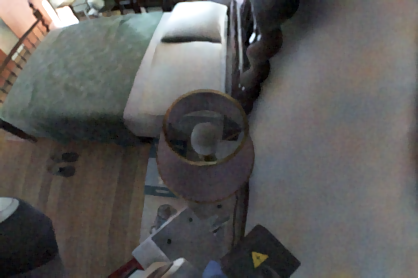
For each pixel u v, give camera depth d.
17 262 0.059
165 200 0.559
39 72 0.943
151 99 0.729
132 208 1.166
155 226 0.419
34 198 1.136
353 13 0.128
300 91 0.273
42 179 1.204
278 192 0.335
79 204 1.152
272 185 0.374
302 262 0.200
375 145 0.117
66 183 1.206
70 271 0.948
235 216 0.543
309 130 0.240
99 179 1.233
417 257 0.056
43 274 0.075
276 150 0.373
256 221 0.453
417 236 0.062
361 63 0.131
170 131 0.883
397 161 0.092
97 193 1.192
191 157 0.614
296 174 0.270
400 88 0.089
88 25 1.123
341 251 0.135
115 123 0.822
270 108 0.434
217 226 0.268
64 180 1.214
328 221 0.169
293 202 0.266
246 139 0.245
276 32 0.265
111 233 1.091
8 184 1.156
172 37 0.926
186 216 0.221
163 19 1.115
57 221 1.086
